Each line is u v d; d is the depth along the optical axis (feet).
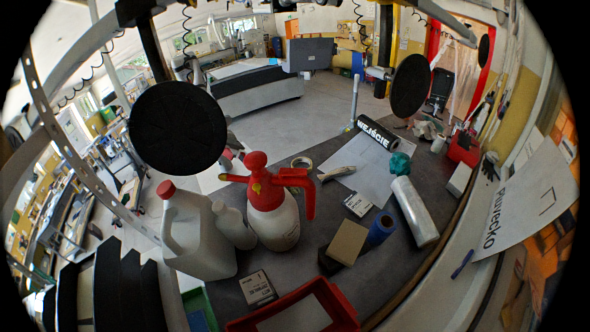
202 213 1.164
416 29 6.963
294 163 2.373
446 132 2.662
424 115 3.211
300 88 10.471
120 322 0.378
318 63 6.358
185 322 0.800
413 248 1.333
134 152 6.841
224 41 19.799
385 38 1.356
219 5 12.091
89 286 0.466
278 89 9.792
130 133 0.796
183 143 1.041
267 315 1.123
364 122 2.619
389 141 2.212
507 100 1.068
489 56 3.534
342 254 1.059
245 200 2.046
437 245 1.193
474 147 1.777
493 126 1.963
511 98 0.899
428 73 1.193
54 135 0.258
